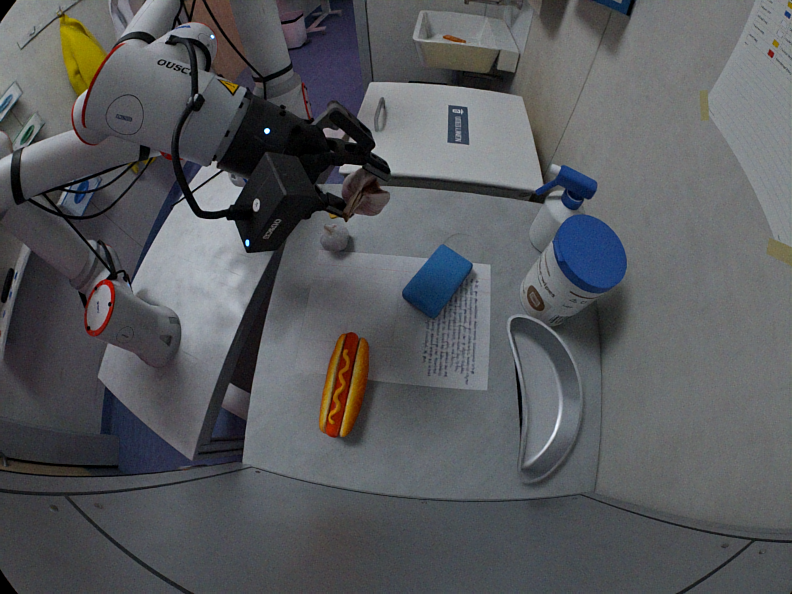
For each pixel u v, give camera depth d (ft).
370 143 0.905
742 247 0.575
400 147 2.132
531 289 1.477
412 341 1.587
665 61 0.766
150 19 0.637
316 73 7.443
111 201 3.851
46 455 1.906
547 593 0.393
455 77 4.256
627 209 1.342
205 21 4.068
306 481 1.288
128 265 4.605
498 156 2.097
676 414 0.840
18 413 1.626
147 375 1.832
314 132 0.819
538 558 0.584
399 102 2.355
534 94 2.765
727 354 0.627
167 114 0.521
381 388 1.506
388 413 1.461
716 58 0.448
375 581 0.484
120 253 4.335
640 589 0.286
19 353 1.876
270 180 0.640
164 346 1.790
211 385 1.824
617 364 1.361
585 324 1.597
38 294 2.357
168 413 1.735
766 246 0.458
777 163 0.342
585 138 1.766
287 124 0.757
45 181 0.600
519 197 2.108
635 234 1.277
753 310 0.522
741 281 0.584
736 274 0.610
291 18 7.030
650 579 0.306
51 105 1.688
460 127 2.217
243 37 1.368
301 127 0.796
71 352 3.114
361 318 1.635
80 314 3.373
